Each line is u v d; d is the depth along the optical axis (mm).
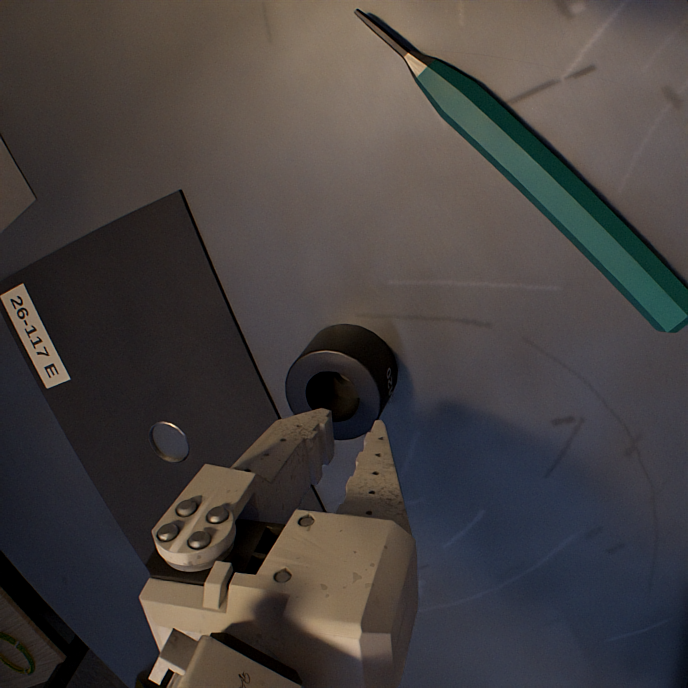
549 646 370
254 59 215
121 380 296
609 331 270
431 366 284
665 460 300
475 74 217
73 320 279
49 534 362
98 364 292
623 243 235
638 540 325
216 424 306
